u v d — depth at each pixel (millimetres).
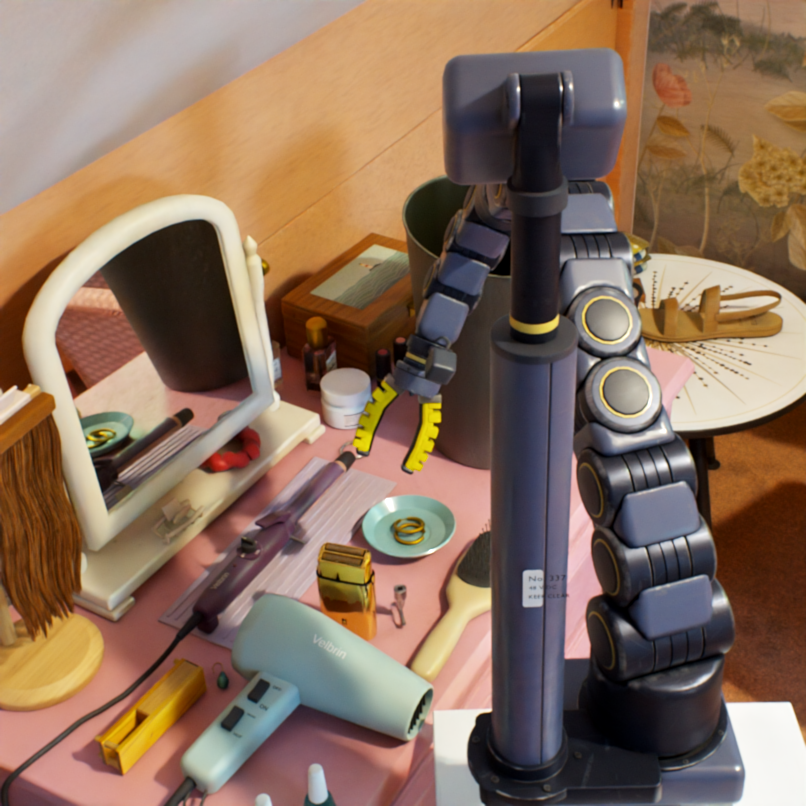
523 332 772
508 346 774
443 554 1496
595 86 721
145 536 1498
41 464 1227
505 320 797
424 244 1614
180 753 1285
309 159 1827
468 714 1276
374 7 1870
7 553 1221
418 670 1333
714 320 2352
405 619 1415
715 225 2989
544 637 899
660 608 940
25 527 1237
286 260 1844
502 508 843
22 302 1421
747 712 1269
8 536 1218
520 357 767
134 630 1420
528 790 970
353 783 1247
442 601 1435
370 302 1766
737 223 2959
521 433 799
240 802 1236
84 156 1383
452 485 1595
